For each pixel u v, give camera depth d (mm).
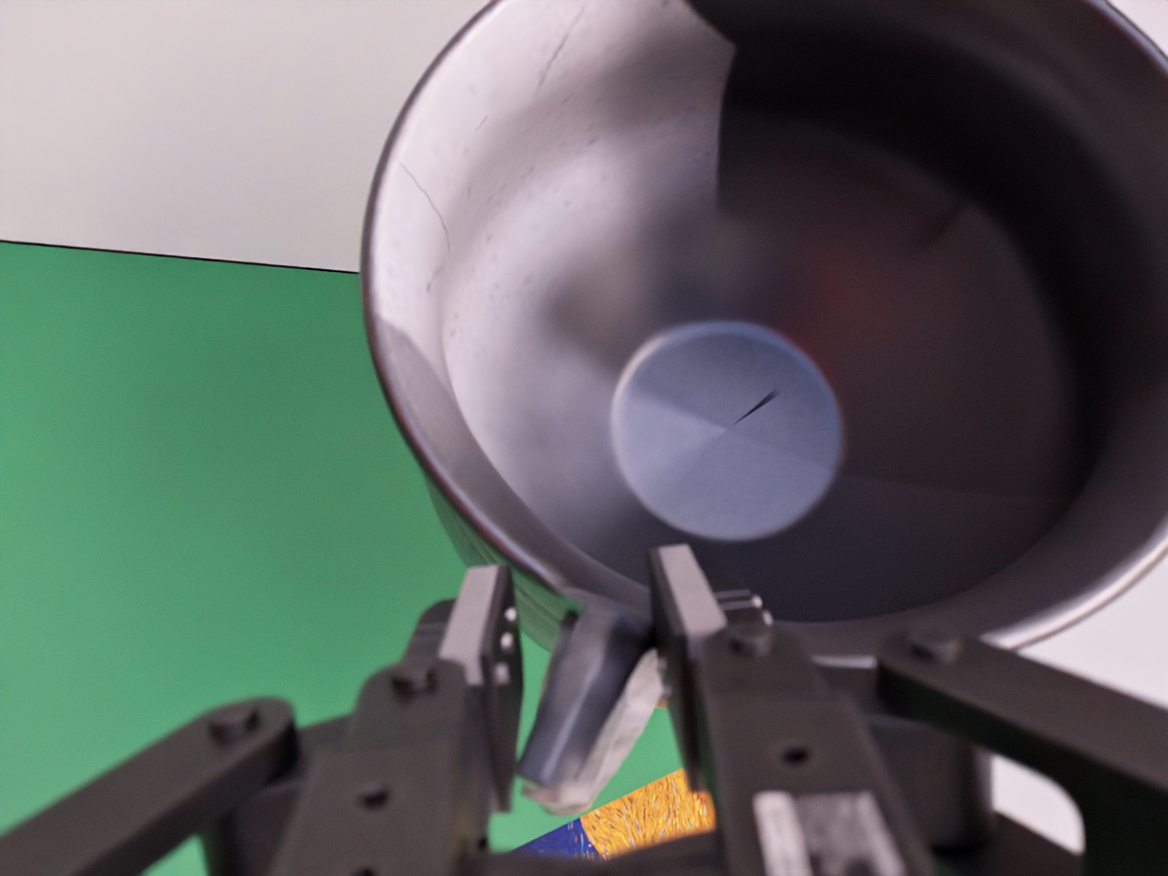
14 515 365
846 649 146
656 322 321
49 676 339
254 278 515
